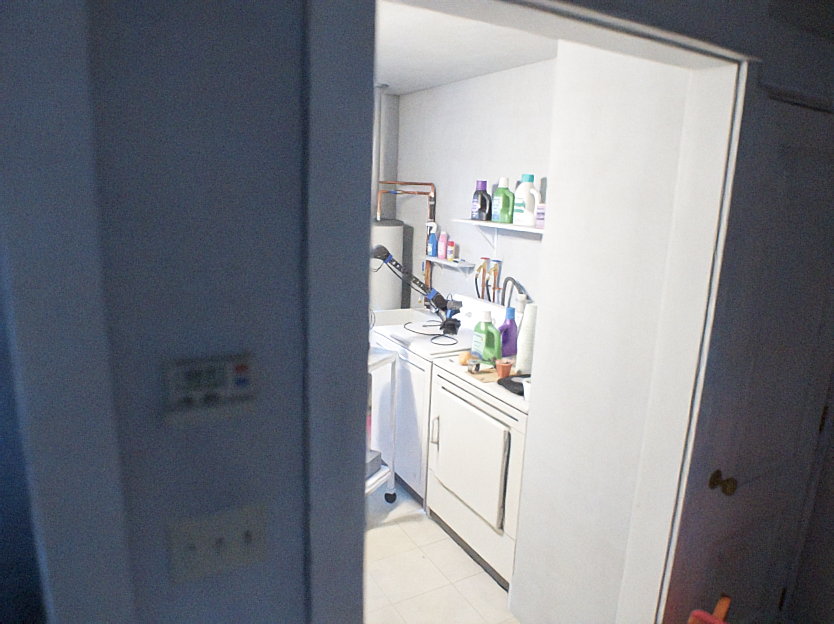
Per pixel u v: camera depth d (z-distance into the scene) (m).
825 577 2.050
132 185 0.779
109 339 0.804
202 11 0.776
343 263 0.937
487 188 3.697
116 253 0.786
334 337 0.956
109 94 0.742
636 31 1.181
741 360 1.639
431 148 4.256
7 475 3.760
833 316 1.883
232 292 0.878
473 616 2.389
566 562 2.094
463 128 3.880
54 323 0.746
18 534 3.864
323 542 1.028
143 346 0.829
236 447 0.932
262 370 0.928
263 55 0.829
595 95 1.819
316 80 0.853
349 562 1.066
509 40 2.756
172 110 0.784
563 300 2.017
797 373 1.840
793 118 1.531
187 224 0.825
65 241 0.733
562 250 2.003
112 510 0.832
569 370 2.016
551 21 1.107
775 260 1.631
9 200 0.693
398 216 4.787
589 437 1.953
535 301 3.373
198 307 0.857
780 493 1.954
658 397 1.648
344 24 0.856
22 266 0.715
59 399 0.767
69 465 0.790
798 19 1.460
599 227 1.849
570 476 2.047
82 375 0.776
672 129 1.587
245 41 0.813
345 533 1.048
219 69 0.803
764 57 1.353
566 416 2.045
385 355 2.974
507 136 3.483
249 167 0.852
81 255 0.746
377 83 4.088
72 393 0.774
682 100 1.551
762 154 1.489
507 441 2.389
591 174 1.861
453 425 2.724
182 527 0.908
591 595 1.991
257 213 0.872
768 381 1.752
